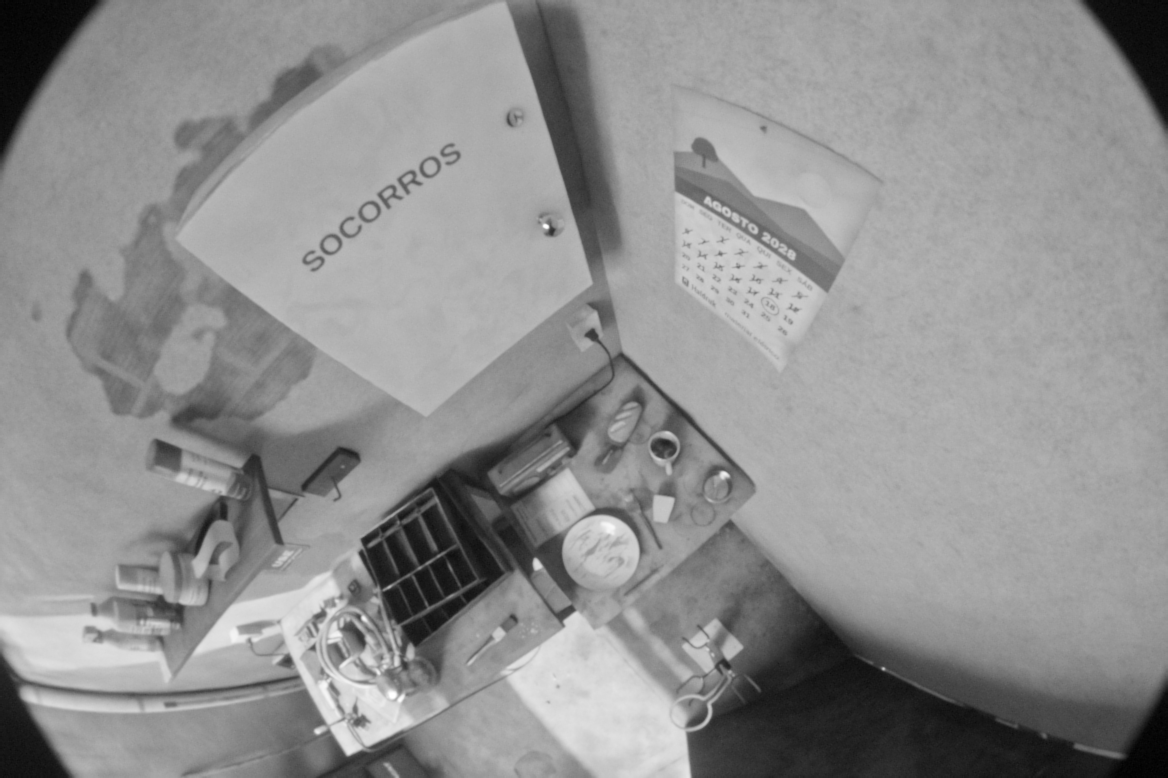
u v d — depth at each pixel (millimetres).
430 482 982
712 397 872
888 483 468
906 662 768
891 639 789
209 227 191
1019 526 244
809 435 601
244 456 514
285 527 711
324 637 828
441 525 926
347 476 764
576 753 1333
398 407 737
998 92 80
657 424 1110
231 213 200
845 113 196
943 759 376
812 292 378
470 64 245
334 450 683
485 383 883
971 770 270
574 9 288
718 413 909
